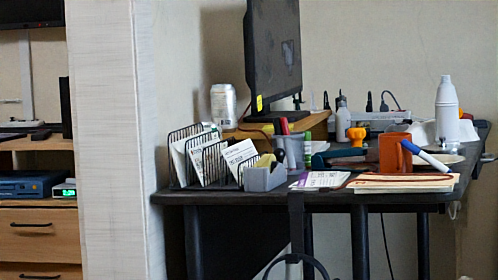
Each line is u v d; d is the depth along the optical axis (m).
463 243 4.121
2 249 3.996
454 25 4.028
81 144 2.677
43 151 4.476
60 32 4.394
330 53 4.150
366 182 2.569
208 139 2.837
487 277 4.116
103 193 2.680
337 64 4.149
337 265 4.247
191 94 3.045
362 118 3.876
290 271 4.123
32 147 3.948
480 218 4.095
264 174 2.619
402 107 4.112
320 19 4.142
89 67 2.647
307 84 4.185
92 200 2.689
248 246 3.195
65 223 3.922
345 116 3.412
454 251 4.133
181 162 2.727
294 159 2.890
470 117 3.697
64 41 4.394
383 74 4.113
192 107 3.051
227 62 3.381
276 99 3.232
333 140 3.482
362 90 4.139
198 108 3.102
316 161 2.893
